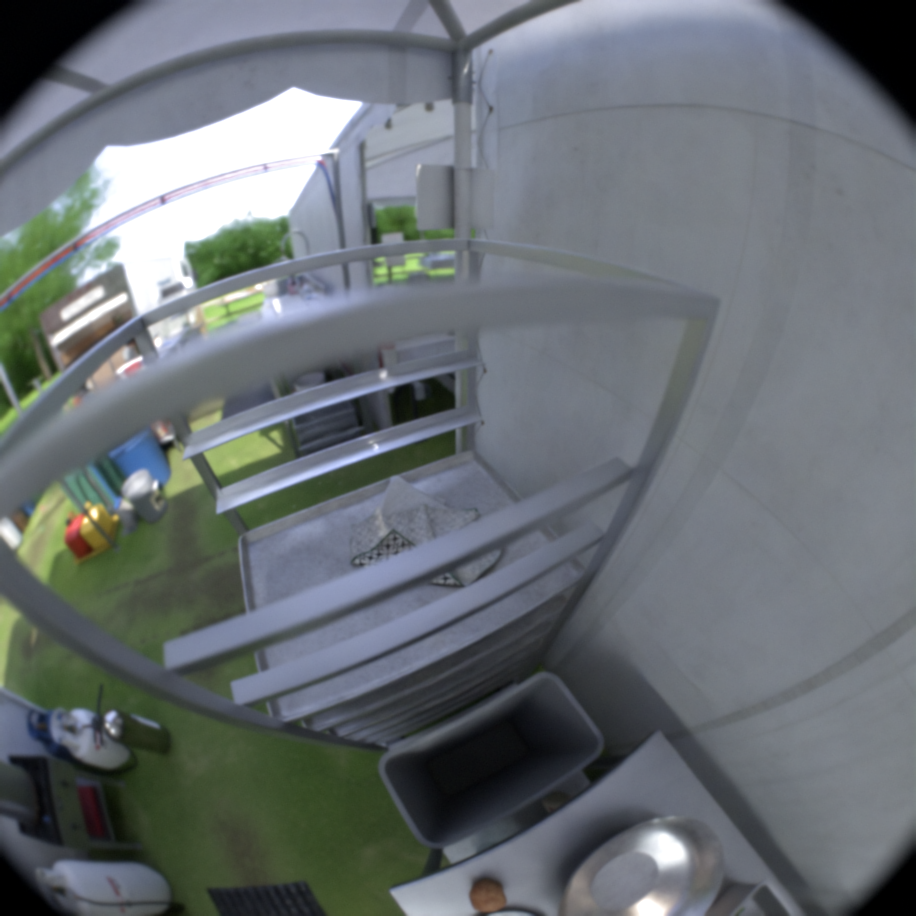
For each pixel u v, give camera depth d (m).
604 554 0.543
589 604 0.938
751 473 0.402
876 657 0.178
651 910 0.184
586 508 0.826
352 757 1.119
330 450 0.700
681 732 0.653
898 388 0.138
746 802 0.401
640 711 0.827
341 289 2.457
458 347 0.811
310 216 2.814
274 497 2.286
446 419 0.811
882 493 0.190
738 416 0.393
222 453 2.704
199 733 1.060
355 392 0.616
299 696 0.474
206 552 1.898
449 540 0.366
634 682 0.828
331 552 0.705
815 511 0.303
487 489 0.845
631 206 0.385
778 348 0.293
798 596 0.344
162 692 0.195
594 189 0.422
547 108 0.366
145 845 0.442
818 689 0.283
